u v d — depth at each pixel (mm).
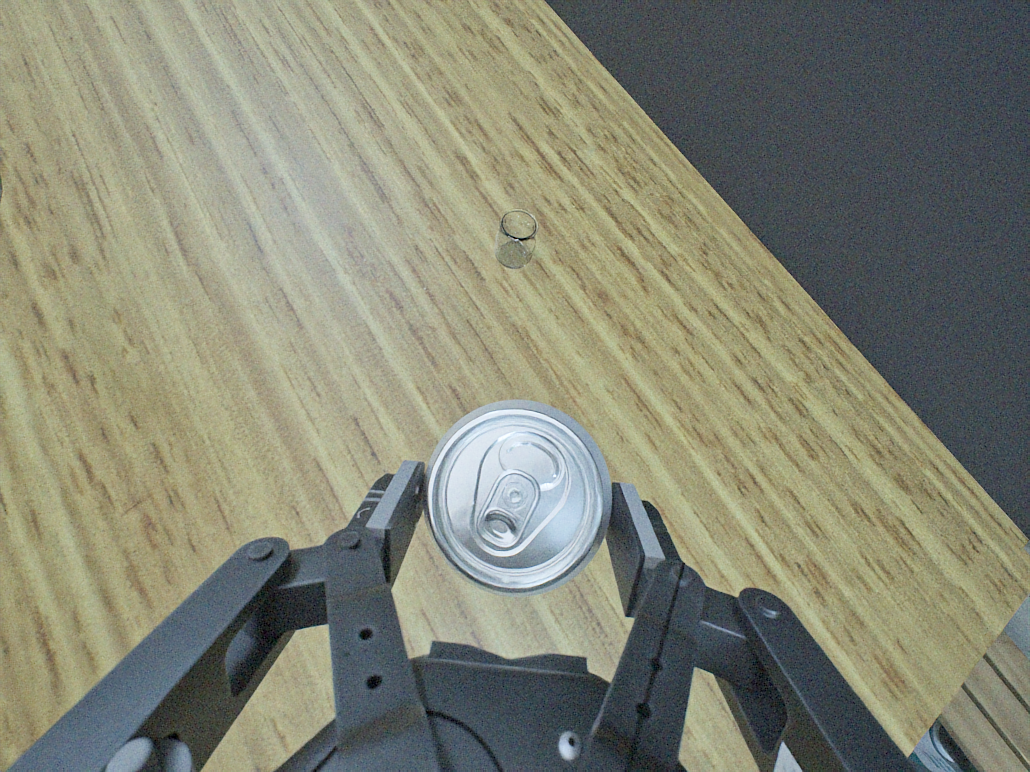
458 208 652
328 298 570
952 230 500
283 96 680
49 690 395
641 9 694
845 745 68
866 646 511
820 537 550
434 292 596
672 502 539
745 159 668
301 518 474
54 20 669
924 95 465
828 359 650
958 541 575
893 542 561
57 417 475
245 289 558
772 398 612
